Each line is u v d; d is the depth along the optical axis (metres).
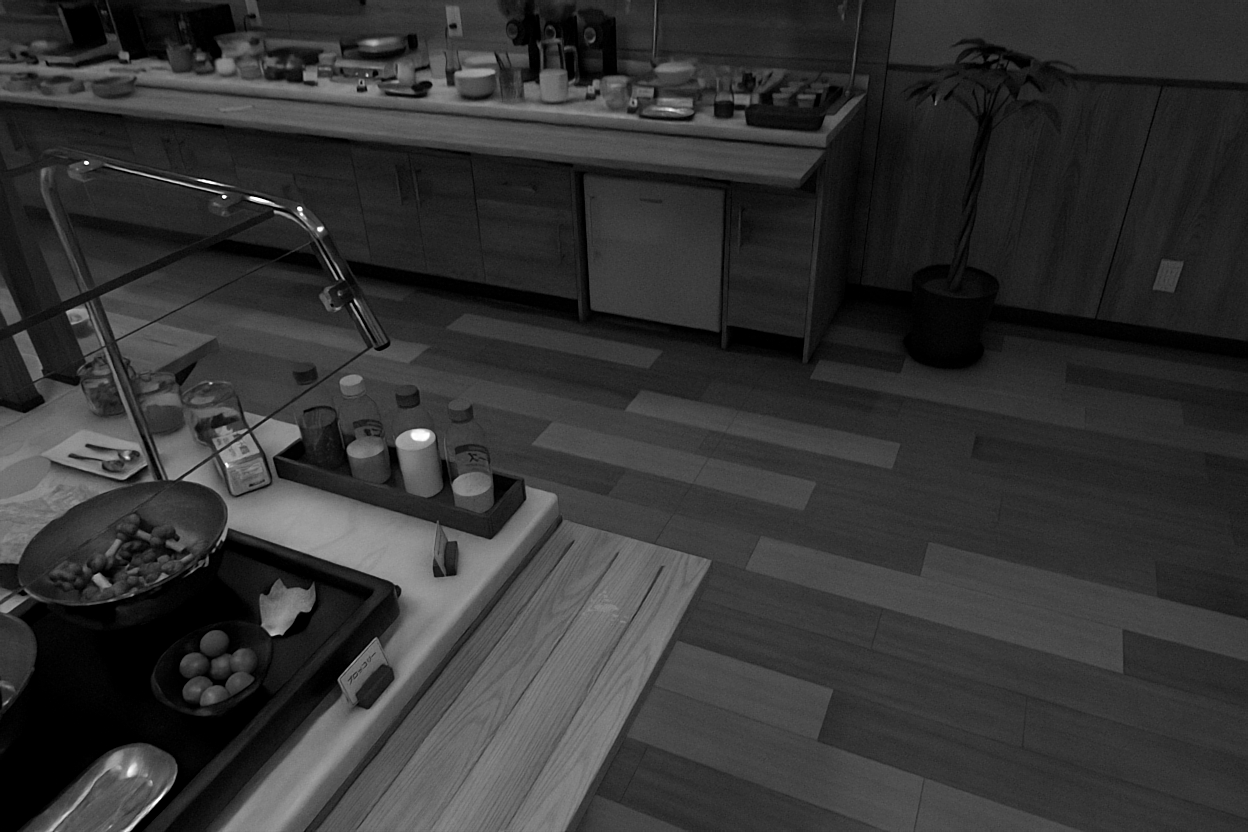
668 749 1.897
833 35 3.277
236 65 4.113
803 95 3.039
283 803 0.920
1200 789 1.783
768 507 2.587
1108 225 3.213
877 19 3.189
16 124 4.455
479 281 3.767
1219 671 2.033
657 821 1.756
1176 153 3.013
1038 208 3.282
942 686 2.019
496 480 1.344
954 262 3.140
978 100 3.185
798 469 2.742
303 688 0.979
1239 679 2.013
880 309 3.676
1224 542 2.405
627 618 1.198
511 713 1.070
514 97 3.384
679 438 2.906
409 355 3.447
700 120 3.033
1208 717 1.928
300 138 3.782
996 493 2.613
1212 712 1.939
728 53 3.469
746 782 1.825
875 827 1.734
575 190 3.349
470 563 1.227
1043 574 2.319
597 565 1.290
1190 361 3.240
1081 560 2.360
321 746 0.979
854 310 3.675
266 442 1.499
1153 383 3.117
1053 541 2.427
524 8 3.531
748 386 3.176
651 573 1.272
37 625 1.086
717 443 2.875
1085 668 2.052
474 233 3.649
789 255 3.117
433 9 3.907
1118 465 2.714
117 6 4.179
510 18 3.777
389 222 3.811
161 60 4.275
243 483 1.364
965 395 3.083
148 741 0.936
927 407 3.024
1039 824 1.729
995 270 3.460
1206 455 2.745
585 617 1.202
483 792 0.981
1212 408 2.970
